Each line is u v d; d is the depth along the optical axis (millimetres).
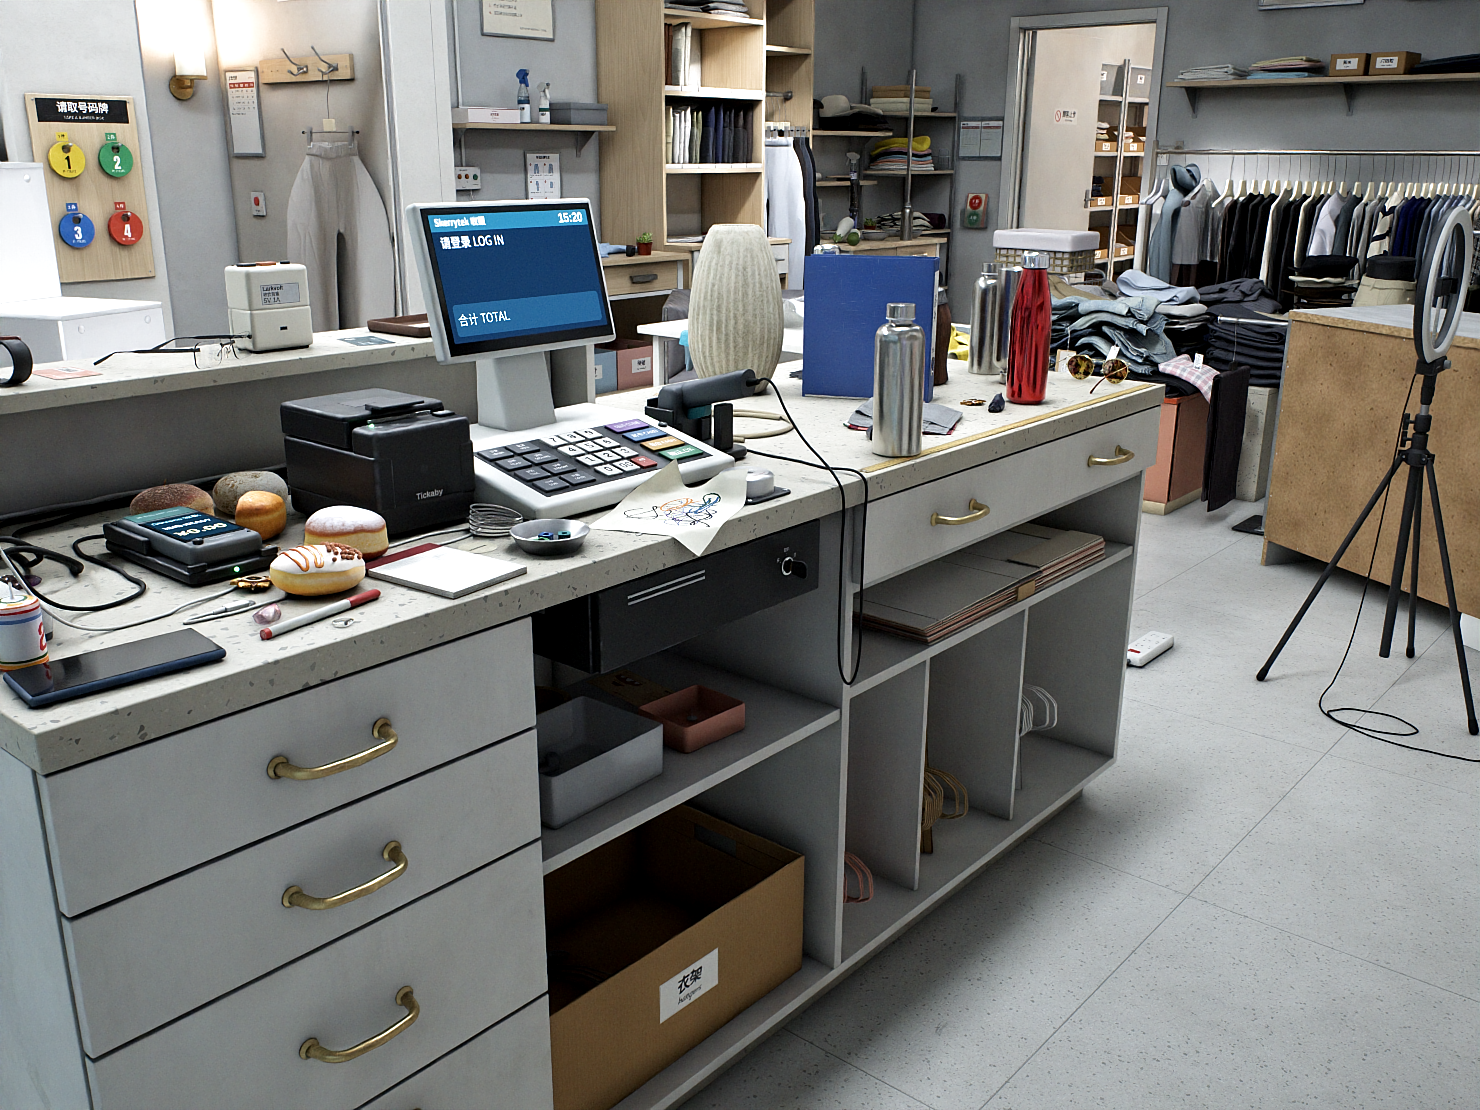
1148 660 3546
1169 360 5143
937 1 8339
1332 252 6620
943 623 2113
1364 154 6631
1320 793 2837
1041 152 8408
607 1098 1729
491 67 6058
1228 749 3044
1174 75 7484
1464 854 2593
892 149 8237
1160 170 7658
